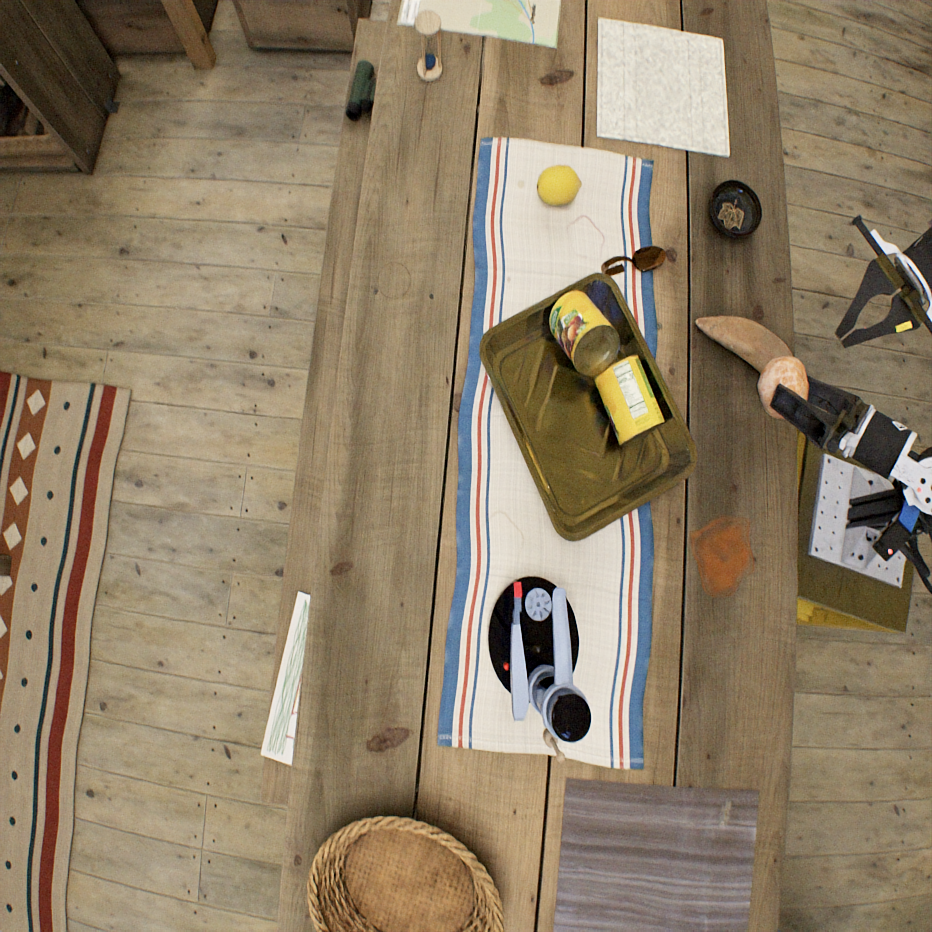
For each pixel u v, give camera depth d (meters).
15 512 1.654
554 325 0.888
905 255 0.582
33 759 1.534
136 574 1.631
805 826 1.511
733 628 0.868
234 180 1.842
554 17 1.050
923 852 1.486
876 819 1.509
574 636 0.820
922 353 1.740
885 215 1.822
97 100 1.810
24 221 1.823
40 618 1.602
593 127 1.009
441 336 0.945
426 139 1.005
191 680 1.583
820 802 1.524
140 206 1.825
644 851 0.814
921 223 1.820
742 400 0.926
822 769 1.536
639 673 0.856
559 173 0.927
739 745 0.839
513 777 0.834
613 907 0.801
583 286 0.899
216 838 1.513
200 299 1.769
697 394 0.928
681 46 1.037
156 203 1.826
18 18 1.376
